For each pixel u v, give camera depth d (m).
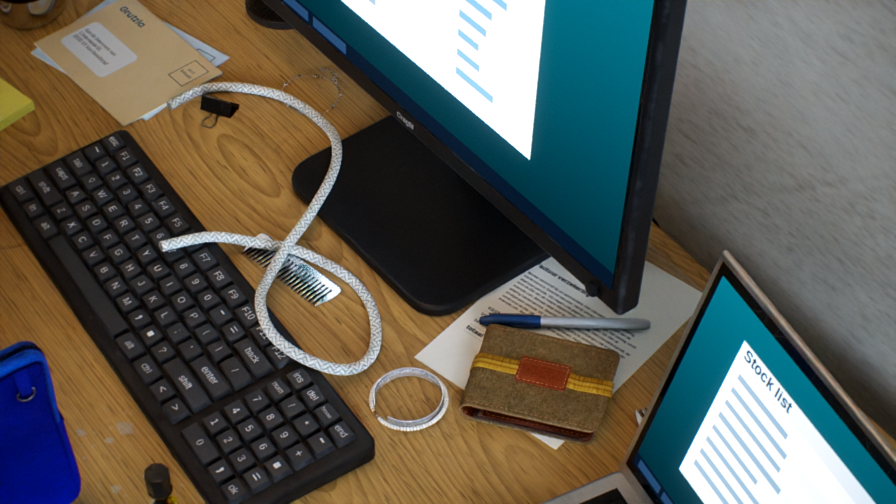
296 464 1.391
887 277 1.446
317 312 1.528
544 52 1.304
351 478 1.409
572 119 1.310
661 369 1.481
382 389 1.470
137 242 1.555
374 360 1.491
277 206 1.616
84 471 1.416
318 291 1.541
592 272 1.374
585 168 1.323
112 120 1.697
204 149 1.668
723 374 1.270
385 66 1.503
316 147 1.668
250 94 1.719
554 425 1.422
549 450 1.426
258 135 1.680
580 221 1.358
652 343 1.499
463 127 1.441
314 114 1.682
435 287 1.529
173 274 1.536
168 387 1.448
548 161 1.360
